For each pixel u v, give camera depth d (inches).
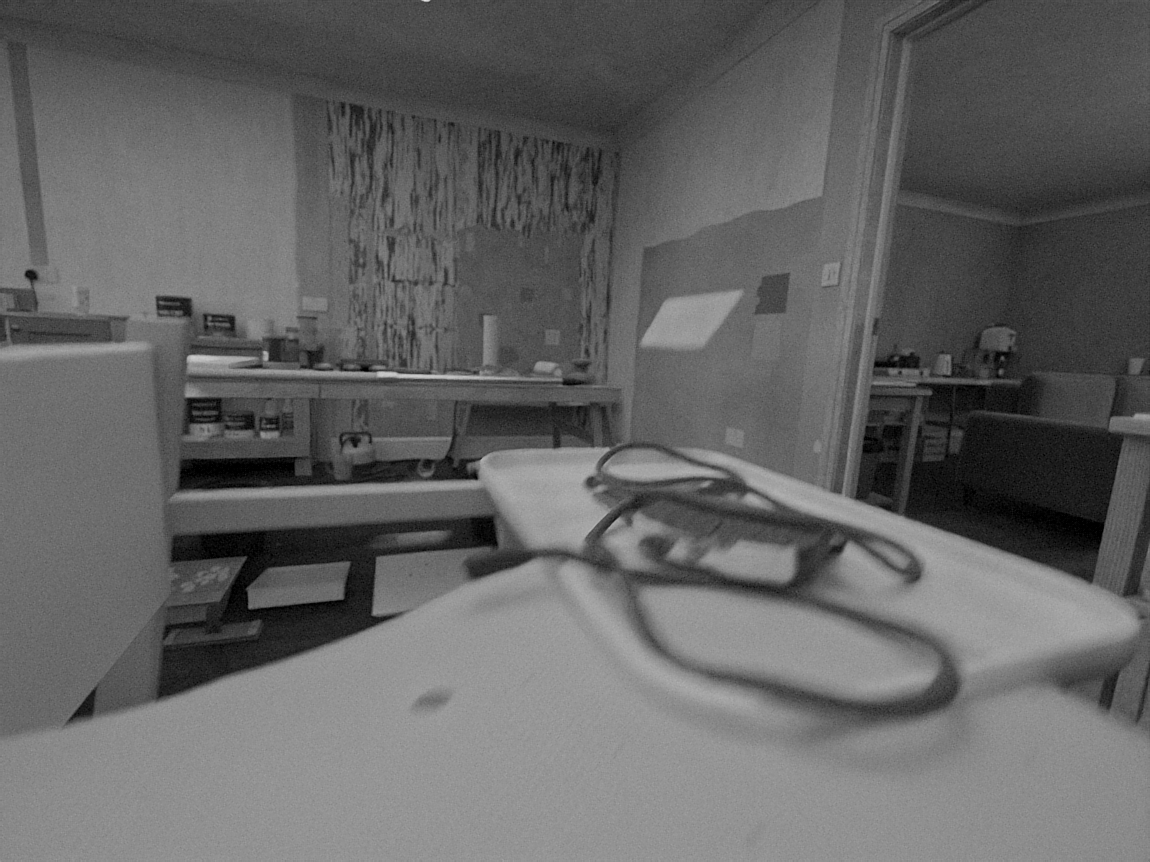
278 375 55.97
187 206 125.61
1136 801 6.20
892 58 74.27
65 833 5.27
